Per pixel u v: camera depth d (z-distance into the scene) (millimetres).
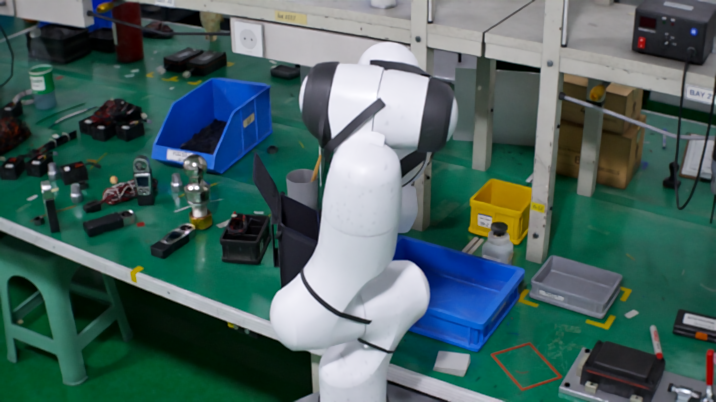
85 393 2818
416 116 1208
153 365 2957
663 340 1738
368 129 1217
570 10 2003
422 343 1756
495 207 2061
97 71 3187
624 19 1949
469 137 2587
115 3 2382
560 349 1727
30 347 3030
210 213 2155
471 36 1862
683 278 1937
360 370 1409
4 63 3325
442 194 2308
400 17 1943
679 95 1676
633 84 1719
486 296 1882
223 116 2696
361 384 1410
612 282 1891
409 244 1968
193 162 2070
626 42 1801
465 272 1921
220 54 3168
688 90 1661
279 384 2875
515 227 2059
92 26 3538
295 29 2085
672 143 2576
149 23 3524
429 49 1941
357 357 1421
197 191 2097
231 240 1993
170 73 3140
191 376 2908
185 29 3604
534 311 1843
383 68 1241
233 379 2896
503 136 2564
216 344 3064
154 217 2216
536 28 1875
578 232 2128
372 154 1198
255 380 2892
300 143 2593
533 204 1951
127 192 2268
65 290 2753
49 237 2131
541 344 1743
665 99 4608
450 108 1216
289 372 2929
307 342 1337
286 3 2069
